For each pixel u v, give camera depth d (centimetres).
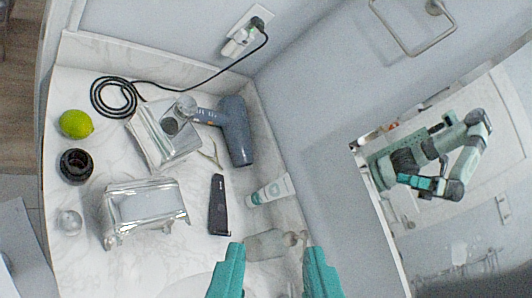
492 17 31.9
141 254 38.0
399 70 47.0
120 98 50.1
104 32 41.9
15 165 79.2
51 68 41.5
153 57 51.6
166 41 51.3
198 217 50.7
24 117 90.8
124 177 42.9
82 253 30.7
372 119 51.0
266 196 58.7
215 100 74.3
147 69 54.3
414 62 44.8
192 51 57.4
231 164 66.1
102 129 43.7
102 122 44.4
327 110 58.8
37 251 70.9
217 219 51.1
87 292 27.9
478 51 35.1
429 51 42.4
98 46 42.1
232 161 66.9
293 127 65.4
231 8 49.2
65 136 37.2
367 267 48.6
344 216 53.9
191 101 40.3
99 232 34.6
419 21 43.5
